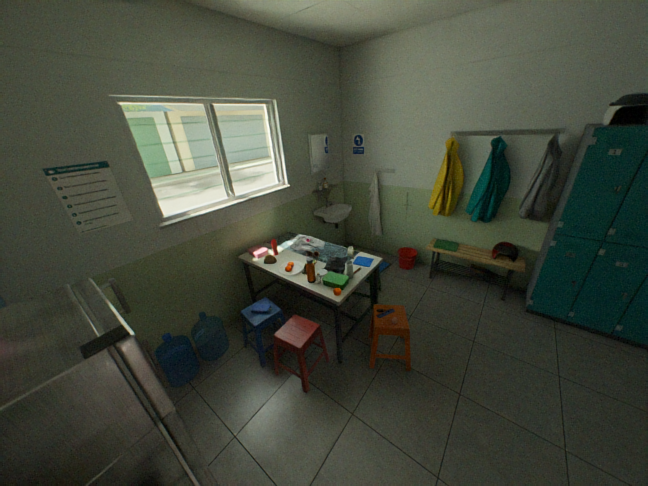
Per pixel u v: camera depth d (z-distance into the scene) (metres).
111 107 1.574
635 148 1.721
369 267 2.219
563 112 2.165
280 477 1.511
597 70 1.971
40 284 1.497
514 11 2.116
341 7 2.014
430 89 2.694
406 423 1.730
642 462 1.481
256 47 2.253
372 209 3.616
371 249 4.036
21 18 1.249
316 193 3.270
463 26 2.344
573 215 2.044
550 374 1.985
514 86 2.288
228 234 2.439
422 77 2.697
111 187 1.655
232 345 2.439
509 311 2.621
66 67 1.395
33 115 1.341
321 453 1.606
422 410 1.799
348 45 3.040
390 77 2.890
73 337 0.708
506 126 2.428
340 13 2.125
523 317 2.535
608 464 1.480
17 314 0.819
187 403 1.953
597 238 2.010
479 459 1.531
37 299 0.888
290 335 1.934
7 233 1.358
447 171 2.765
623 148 1.752
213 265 2.382
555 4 1.973
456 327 2.469
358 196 3.796
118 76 1.570
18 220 1.378
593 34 1.918
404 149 3.105
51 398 0.597
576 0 1.907
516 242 2.752
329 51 3.002
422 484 1.444
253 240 2.702
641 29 1.788
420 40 2.584
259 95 2.380
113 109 1.584
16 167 1.333
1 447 0.550
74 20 1.383
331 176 3.582
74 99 1.444
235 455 1.626
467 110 2.567
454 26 2.382
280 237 2.922
